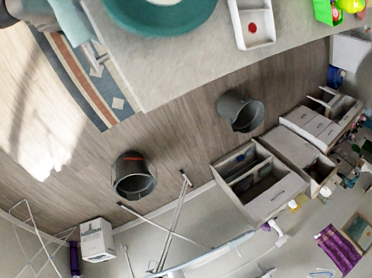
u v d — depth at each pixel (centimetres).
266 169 161.2
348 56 137.4
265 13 20.3
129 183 136.3
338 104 158.8
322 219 119.1
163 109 125.4
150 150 142.0
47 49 68.4
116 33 16.0
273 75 149.0
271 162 167.1
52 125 95.0
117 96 105.3
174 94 23.7
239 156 182.2
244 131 133.6
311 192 134.4
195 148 161.7
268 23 21.3
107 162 131.0
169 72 21.6
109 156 128.7
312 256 97.9
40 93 80.4
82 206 146.6
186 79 23.1
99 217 163.9
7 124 76.5
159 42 18.7
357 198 112.4
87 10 13.0
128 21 12.5
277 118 190.5
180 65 21.6
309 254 100.7
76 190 132.9
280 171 159.0
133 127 123.6
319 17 23.1
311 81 181.5
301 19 23.5
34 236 126.4
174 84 22.8
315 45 148.7
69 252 162.3
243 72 133.9
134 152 135.1
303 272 90.5
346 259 64.9
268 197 128.8
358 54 121.3
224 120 156.2
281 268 102.7
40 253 117.1
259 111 132.7
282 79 157.2
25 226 122.1
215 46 21.7
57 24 44.2
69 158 113.9
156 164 153.6
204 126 150.7
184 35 19.3
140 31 13.6
